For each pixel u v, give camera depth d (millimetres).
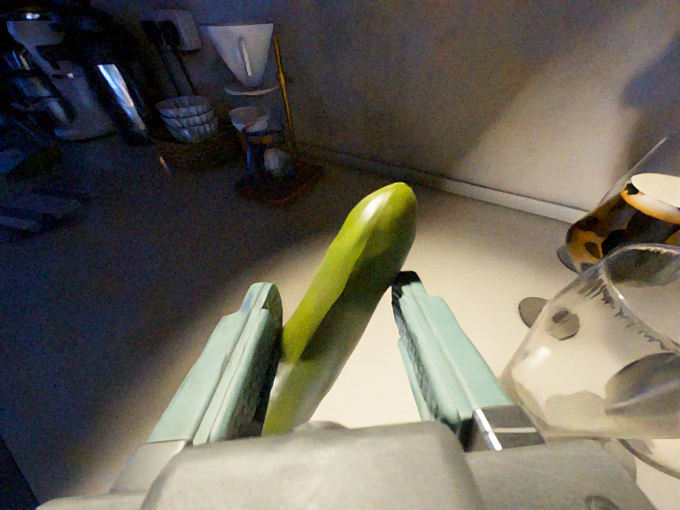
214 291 387
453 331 79
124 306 369
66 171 679
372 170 649
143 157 737
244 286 393
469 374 64
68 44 623
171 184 622
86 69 656
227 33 365
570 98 393
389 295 377
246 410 74
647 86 348
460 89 457
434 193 578
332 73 555
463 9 391
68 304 373
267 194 546
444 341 75
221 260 434
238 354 76
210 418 59
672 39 315
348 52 512
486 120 467
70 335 337
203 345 325
